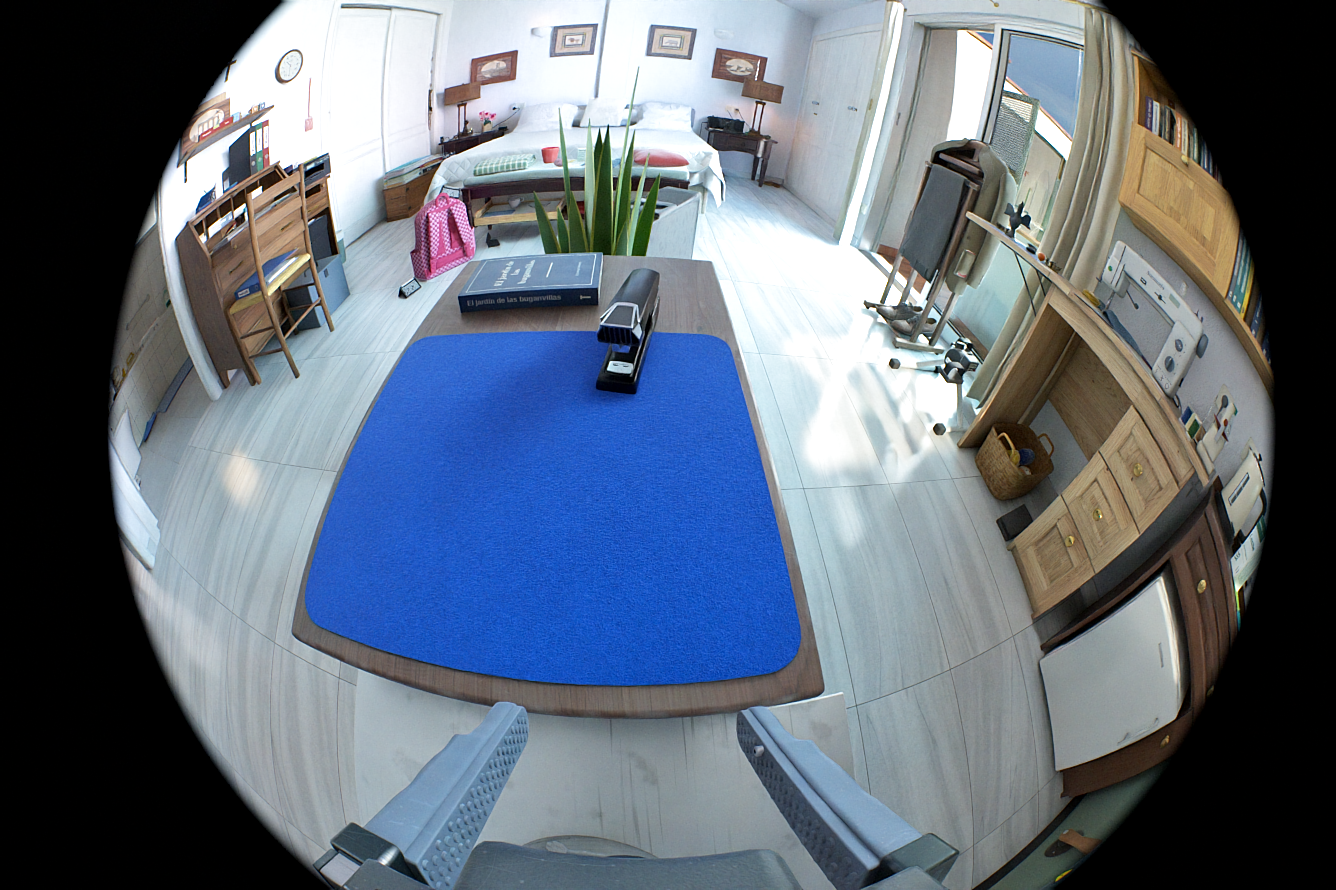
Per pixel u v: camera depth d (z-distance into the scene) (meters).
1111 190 0.505
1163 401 0.376
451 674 0.173
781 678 0.205
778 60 2.927
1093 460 0.637
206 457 0.643
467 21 1.977
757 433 0.346
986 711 0.600
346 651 0.154
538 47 2.537
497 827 0.142
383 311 1.447
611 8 2.278
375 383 1.125
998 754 0.494
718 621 0.227
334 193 1.679
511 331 0.407
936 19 1.040
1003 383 1.040
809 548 0.940
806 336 1.618
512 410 0.325
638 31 2.593
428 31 1.689
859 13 1.730
